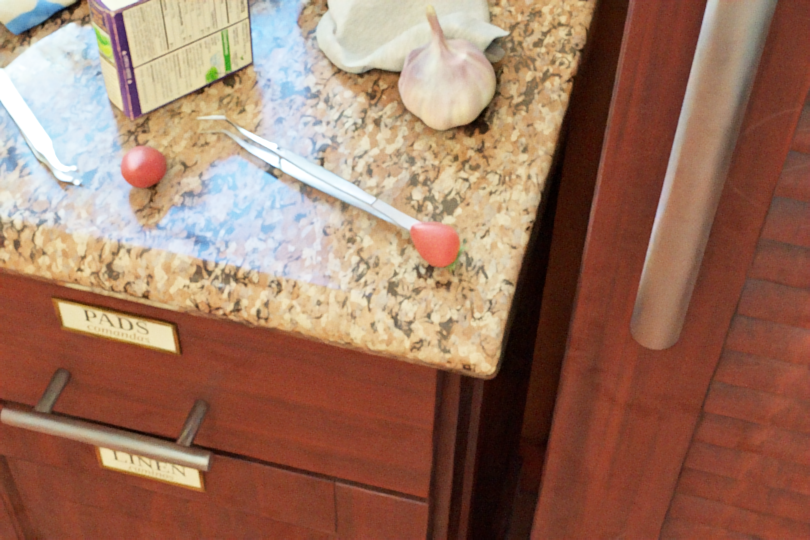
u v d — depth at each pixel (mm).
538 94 742
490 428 1034
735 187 541
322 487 802
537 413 1520
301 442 769
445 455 778
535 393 1492
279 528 867
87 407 798
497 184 689
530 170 698
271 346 704
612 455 704
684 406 657
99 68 736
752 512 726
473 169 696
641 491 722
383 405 720
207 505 870
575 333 635
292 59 751
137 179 652
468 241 660
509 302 637
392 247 654
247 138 703
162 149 693
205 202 668
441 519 834
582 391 668
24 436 844
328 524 835
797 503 706
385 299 630
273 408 749
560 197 1251
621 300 609
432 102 690
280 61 749
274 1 788
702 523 737
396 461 760
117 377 764
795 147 522
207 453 734
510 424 1314
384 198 677
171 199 668
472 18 732
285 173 686
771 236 561
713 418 672
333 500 811
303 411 744
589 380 660
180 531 893
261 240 652
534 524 777
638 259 586
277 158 691
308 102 726
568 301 1360
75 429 741
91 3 663
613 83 1134
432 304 629
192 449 736
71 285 669
